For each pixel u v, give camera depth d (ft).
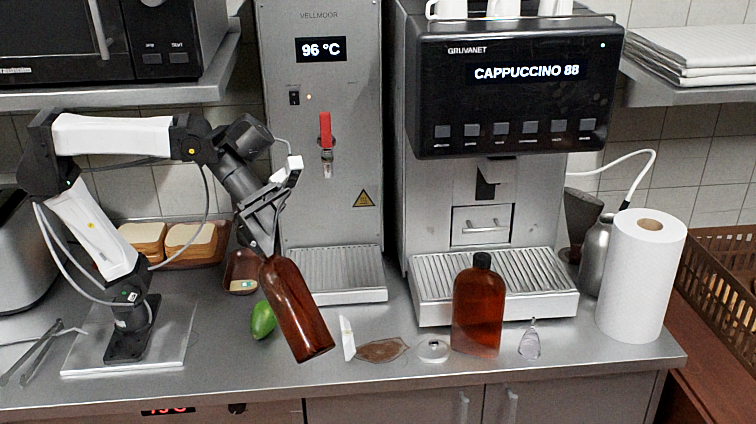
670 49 4.228
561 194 4.227
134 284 3.708
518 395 3.972
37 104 3.430
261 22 3.835
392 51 4.256
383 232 4.668
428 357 3.743
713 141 5.512
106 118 3.342
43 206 4.414
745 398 4.050
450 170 4.056
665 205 5.800
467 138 3.405
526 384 3.931
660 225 3.680
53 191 3.314
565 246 4.854
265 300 3.981
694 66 4.052
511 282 4.058
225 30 4.370
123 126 3.290
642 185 5.668
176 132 3.307
